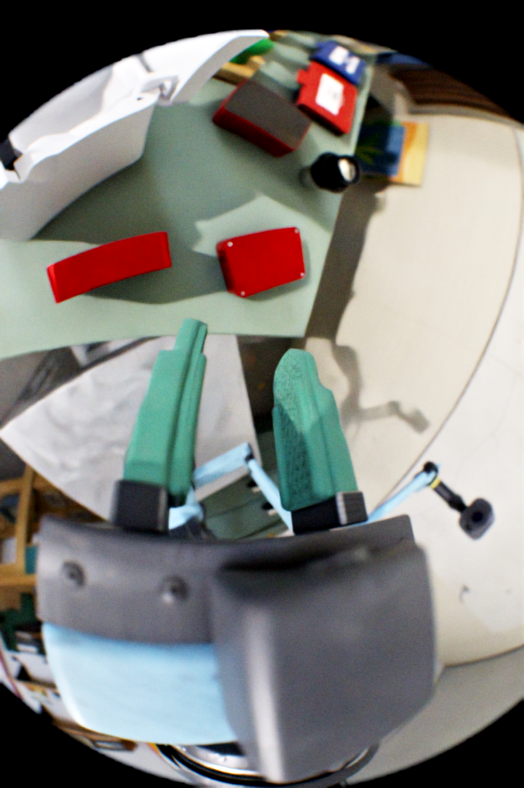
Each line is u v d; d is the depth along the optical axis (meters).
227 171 0.115
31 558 0.396
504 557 0.438
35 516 0.711
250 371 1.385
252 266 0.172
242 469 0.641
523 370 0.412
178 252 0.148
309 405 0.079
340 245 0.936
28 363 0.563
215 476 0.438
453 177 0.333
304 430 0.074
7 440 0.192
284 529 1.018
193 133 0.074
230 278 0.175
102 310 0.140
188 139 0.077
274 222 0.172
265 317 0.243
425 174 0.420
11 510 0.546
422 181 0.452
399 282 0.753
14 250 0.056
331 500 0.061
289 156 0.123
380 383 0.956
